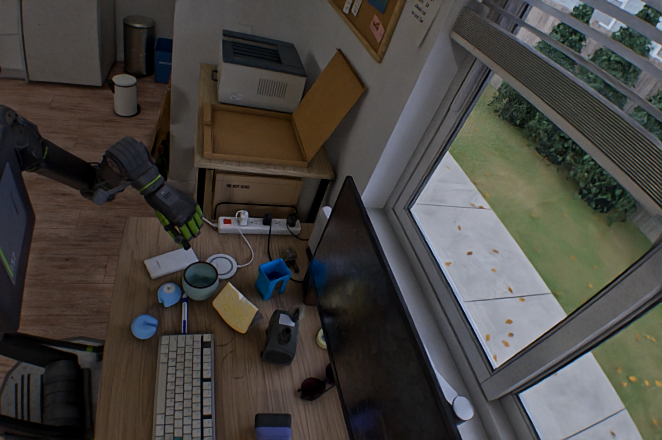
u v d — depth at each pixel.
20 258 0.571
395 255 1.071
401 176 1.120
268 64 1.390
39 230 1.707
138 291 0.926
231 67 1.328
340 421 0.858
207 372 0.812
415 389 0.478
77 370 1.064
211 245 1.113
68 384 1.007
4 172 0.512
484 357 0.789
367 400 0.602
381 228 1.141
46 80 2.519
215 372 0.847
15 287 0.532
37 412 0.991
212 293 0.951
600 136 0.485
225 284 1.031
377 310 0.584
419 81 0.890
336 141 1.372
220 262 1.069
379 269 0.583
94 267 1.683
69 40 2.374
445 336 0.900
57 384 0.987
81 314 1.502
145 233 1.063
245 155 1.228
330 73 1.334
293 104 1.512
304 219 1.716
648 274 0.484
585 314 0.575
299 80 1.439
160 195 0.730
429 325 0.921
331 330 0.764
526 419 0.706
